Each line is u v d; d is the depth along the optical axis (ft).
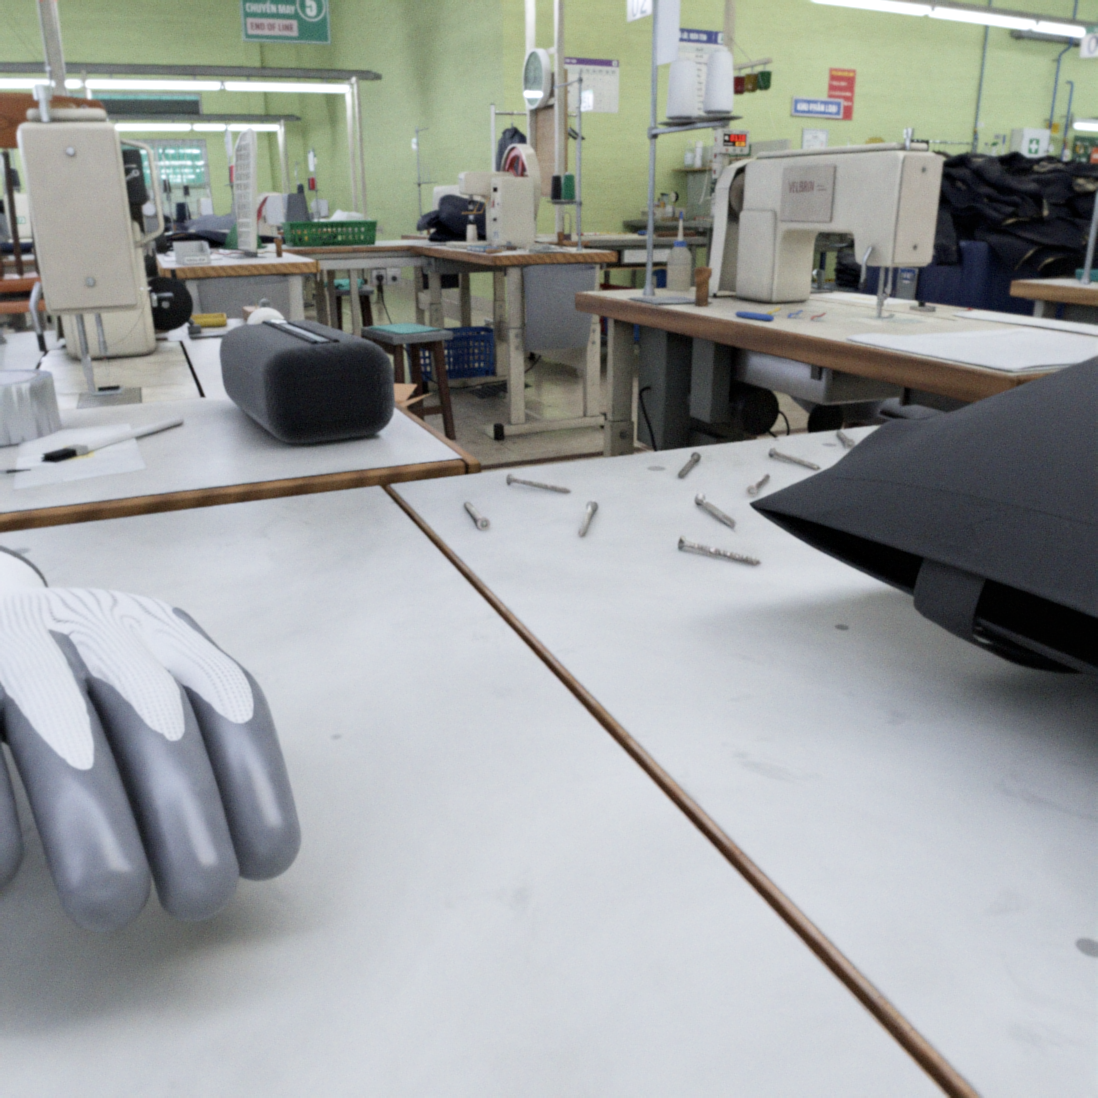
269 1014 0.724
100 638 0.859
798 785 1.012
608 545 1.729
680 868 0.887
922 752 1.070
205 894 0.690
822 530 1.356
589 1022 0.717
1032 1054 0.679
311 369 2.363
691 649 1.325
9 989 0.743
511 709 1.172
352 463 2.289
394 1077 0.671
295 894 0.855
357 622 1.418
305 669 1.275
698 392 6.167
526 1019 0.721
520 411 12.682
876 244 4.941
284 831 0.778
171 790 0.724
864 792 0.998
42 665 0.794
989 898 0.840
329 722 1.144
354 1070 0.676
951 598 1.082
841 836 0.929
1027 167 13.820
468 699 1.196
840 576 1.579
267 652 1.324
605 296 6.365
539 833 0.939
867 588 1.529
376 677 1.253
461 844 0.923
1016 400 1.210
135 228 3.831
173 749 0.751
